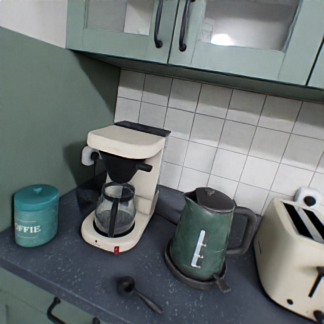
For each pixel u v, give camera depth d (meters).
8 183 0.526
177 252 0.517
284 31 0.713
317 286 0.433
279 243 0.485
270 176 0.832
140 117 0.949
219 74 0.526
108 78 0.854
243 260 0.605
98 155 0.840
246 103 0.801
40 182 0.632
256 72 0.479
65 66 0.612
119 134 0.535
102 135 0.495
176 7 0.500
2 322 0.609
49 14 0.986
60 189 0.733
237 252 0.542
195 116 0.872
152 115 0.930
